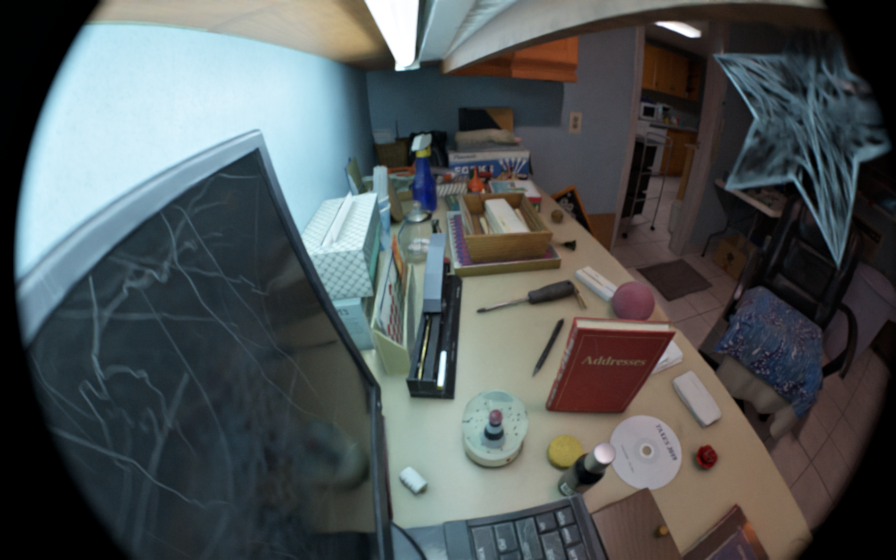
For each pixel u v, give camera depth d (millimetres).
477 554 166
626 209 2480
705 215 2000
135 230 53
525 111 1405
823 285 619
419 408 405
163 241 66
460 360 480
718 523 186
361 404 224
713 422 319
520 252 669
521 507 278
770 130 57
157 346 56
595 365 319
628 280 639
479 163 1235
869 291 651
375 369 465
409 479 297
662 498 250
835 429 589
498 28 216
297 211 451
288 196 416
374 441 220
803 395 500
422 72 1227
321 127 583
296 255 176
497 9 190
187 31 141
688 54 3412
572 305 581
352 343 241
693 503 229
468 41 338
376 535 149
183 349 67
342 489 138
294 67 409
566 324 537
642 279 1927
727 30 1099
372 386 268
